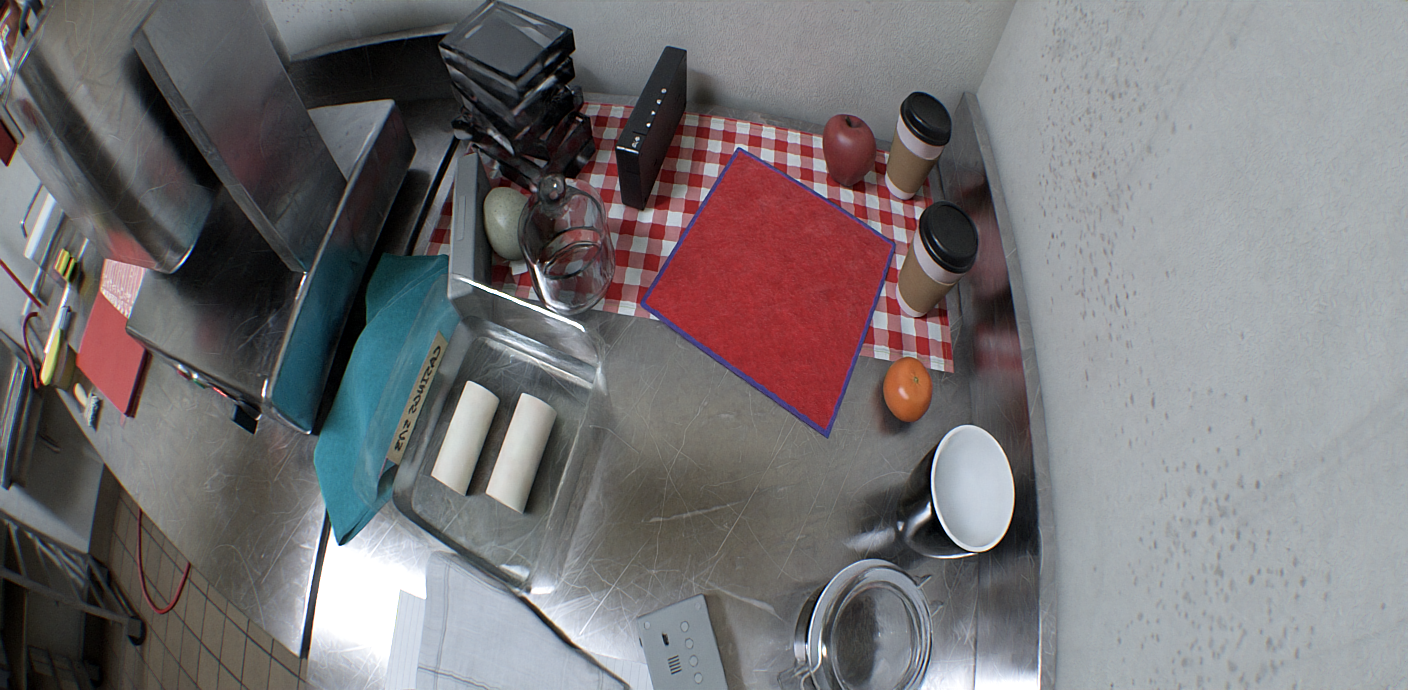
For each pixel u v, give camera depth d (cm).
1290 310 10.4
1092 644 23.7
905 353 47.4
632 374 46.1
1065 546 29.5
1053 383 34.3
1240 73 12.5
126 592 94.1
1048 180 36.2
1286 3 7.4
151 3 15.6
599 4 51.5
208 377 34.2
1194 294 18.4
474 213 45.6
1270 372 11.8
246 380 33.7
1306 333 9.2
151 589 98.8
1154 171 22.0
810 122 61.1
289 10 48.8
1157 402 21.5
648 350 47.0
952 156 53.4
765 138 58.0
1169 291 20.8
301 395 38.5
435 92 60.5
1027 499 33.0
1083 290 30.8
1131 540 22.2
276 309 36.7
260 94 27.5
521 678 35.1
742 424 44.4
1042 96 36.5
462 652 35.6
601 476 42.3
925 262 41.8
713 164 56.1
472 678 34.7
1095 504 26.8
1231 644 11.5
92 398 39.0
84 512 83.9
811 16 49.0
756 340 47.4
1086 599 25.6
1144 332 23.3
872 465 43.1
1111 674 20.9
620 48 56.4
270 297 37.2
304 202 36.1
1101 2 25.7
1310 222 8.6
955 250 39.4
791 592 38.9
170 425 40.7
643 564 39.6
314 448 41.7
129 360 42.6
